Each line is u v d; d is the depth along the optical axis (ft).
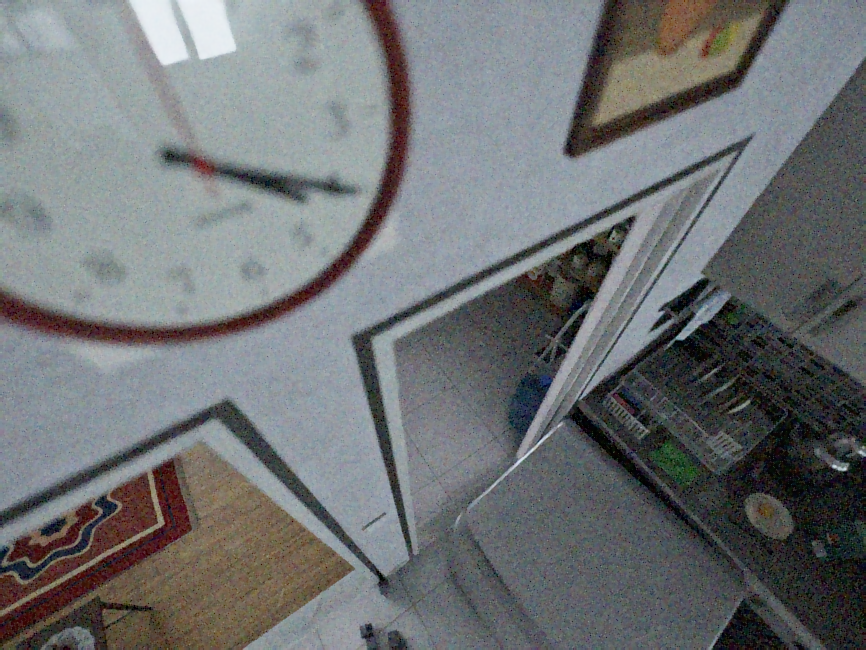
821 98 2.801
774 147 2.952
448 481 7.824
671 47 1.488
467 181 1.407
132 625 6.521
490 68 1.146
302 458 2.144
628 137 1.783
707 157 2.554
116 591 6.801
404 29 0.943
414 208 1.354
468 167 1.363
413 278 1.613
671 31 1.428
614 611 3.971
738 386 5.697
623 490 4.649
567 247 2.187
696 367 5.632
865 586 4.270
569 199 1.863
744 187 3.204
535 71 1.243
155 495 7.704
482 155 1.361
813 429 5.128
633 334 4.647
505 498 4.609
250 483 7.838
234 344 1.320
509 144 1.398
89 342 0.892
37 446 1.165
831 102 2.975
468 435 8.375
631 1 1.209
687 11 1.403
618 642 3.827
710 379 5.750
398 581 6.847
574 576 4.149
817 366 4.806
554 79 1.309
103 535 7.298
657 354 5.997
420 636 6.401
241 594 6.758
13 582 6.877
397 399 2.302
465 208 1.499
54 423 1.144
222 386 1.424
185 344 1.037
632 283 3.666
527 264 2.066
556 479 4.730
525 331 9.955
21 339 0.939
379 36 0.808
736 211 3.545
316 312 1.434
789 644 4.443
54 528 7.376
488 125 1.286
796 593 4.239
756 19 1.669
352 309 1.533
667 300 4.426
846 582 4.293
